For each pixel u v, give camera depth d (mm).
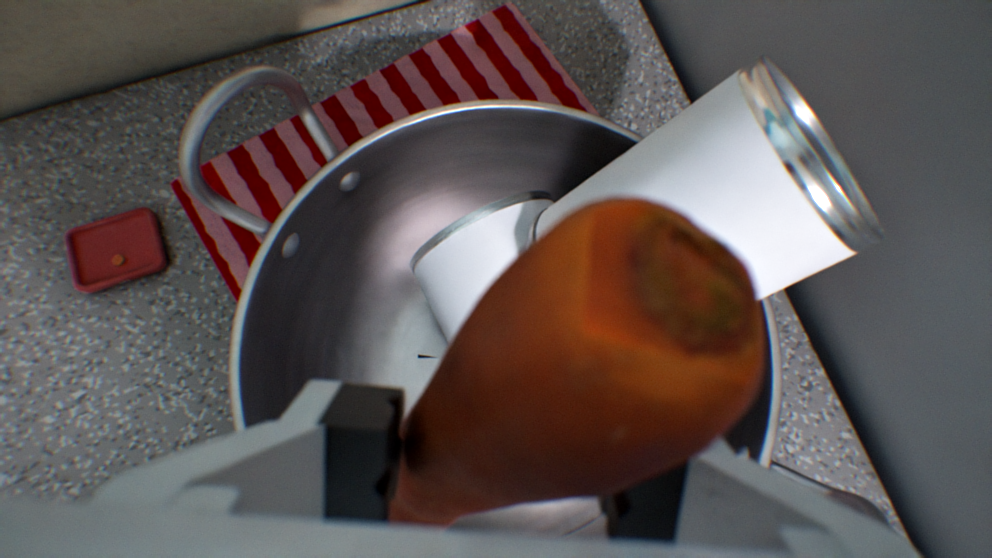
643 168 226
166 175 372
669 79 406
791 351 361
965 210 248
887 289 304
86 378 338
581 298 51
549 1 418
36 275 352
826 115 304
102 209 364
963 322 267
